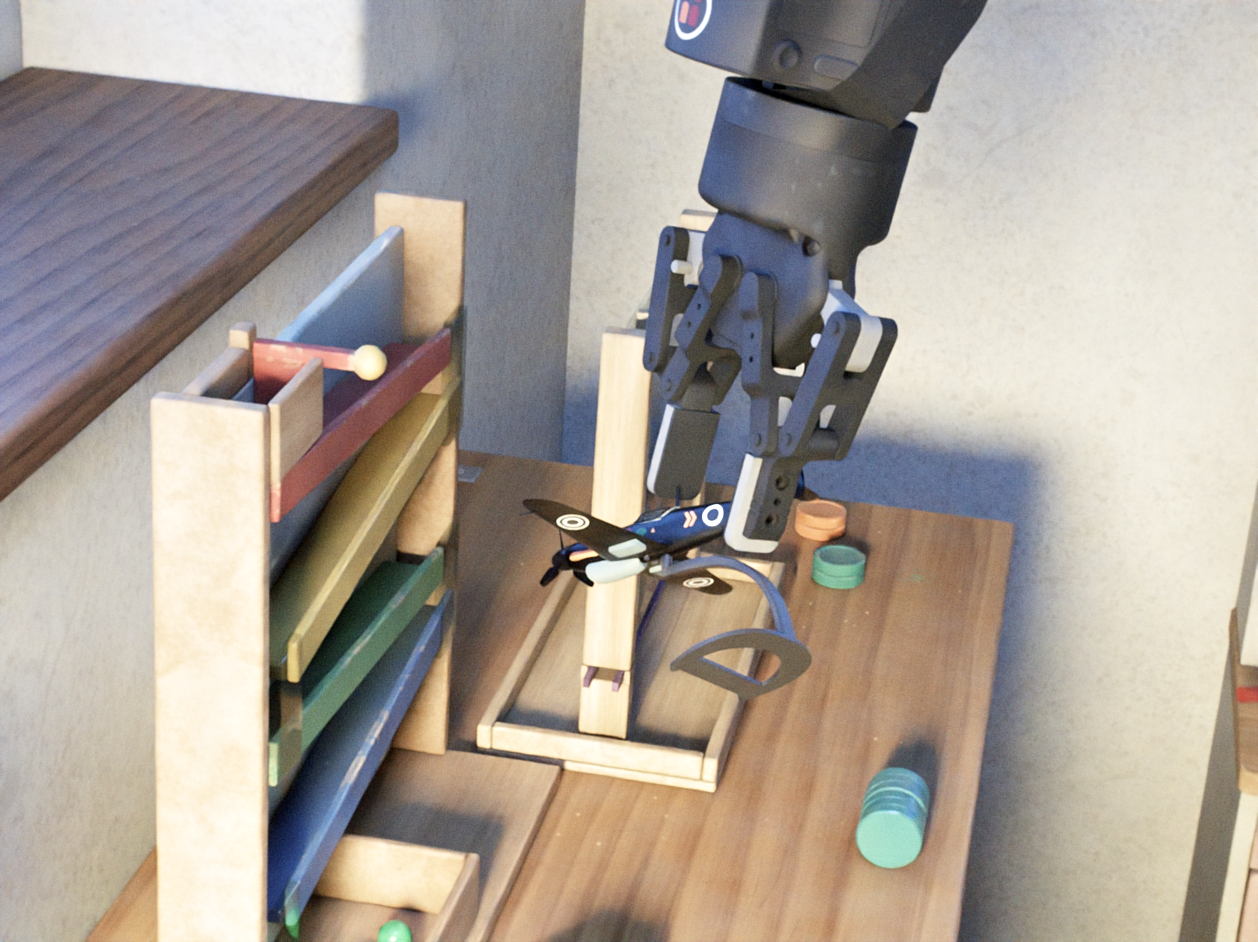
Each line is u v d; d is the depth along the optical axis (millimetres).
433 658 1238
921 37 897
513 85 1878
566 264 2171
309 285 1434
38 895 1151
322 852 1080
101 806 1215
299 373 963
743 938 1188
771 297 932
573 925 1189
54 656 1129
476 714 1376
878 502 2225
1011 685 2269
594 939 1179
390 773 1287
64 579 1128
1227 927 1959
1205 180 2059
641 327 1287
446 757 1306
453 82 1699
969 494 2205
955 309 2142
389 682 1206
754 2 876
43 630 1112
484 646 1452
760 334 929
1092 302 2117
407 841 1227
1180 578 2197
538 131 1986
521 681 1388
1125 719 2259
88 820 1200
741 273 953
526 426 2095
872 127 906
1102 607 2222
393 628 1150
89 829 1203
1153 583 2204
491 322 1911
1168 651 2226
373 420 1066
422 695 1294
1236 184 2055
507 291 1952
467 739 1349
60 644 1134
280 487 947
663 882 1229
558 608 1471
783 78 890
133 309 1128
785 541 1616
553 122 2039
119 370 1090
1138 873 2317
